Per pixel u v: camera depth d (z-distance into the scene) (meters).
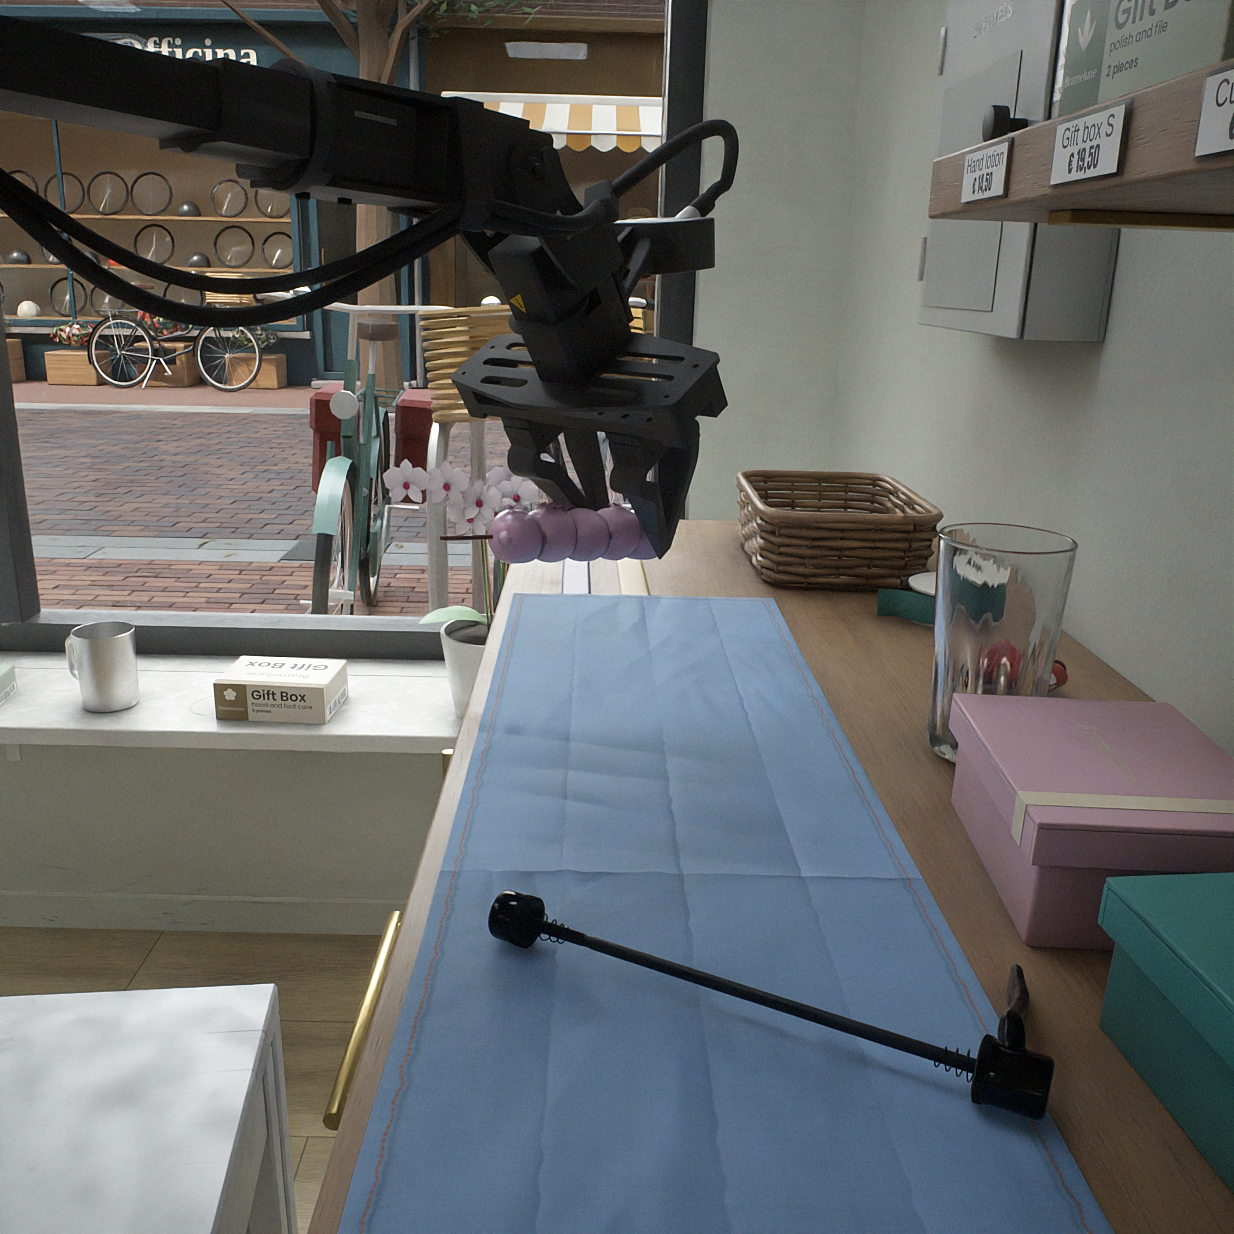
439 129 0.430
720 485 1.763
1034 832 0.426
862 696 0.710
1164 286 0.721
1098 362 0.816
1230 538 0.641
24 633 1.907
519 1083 0.360
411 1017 0.391
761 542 0.961
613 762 0.601
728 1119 0.347
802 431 1.739
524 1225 0.305
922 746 0.635
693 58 1.652
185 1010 0.500
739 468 1.756
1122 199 0.415
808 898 0.473
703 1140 0.338
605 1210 0.311
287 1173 0.539
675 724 0.654
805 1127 0.344
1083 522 0.836
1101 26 0.396
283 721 1.648
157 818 1.927
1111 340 0.795
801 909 0.464
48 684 1.770
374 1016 0.393
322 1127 1.537
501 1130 0.340
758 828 0.533
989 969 0.429
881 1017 0.397
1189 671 0.682
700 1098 0.355
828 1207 0.314
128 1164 0.412
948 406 1.164
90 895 1.965
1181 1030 0.348
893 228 1.394
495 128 0.444
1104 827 0.421
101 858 1.949
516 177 0.451
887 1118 0.348
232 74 0.360
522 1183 0.320
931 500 1.217
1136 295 0.759
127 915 1.975
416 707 1.719
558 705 0.678
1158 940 0.353
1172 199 0.406
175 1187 0.402
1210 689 0.658
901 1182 0.323
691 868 0.494
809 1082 0.364
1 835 1.933
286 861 1.954
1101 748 0.492
